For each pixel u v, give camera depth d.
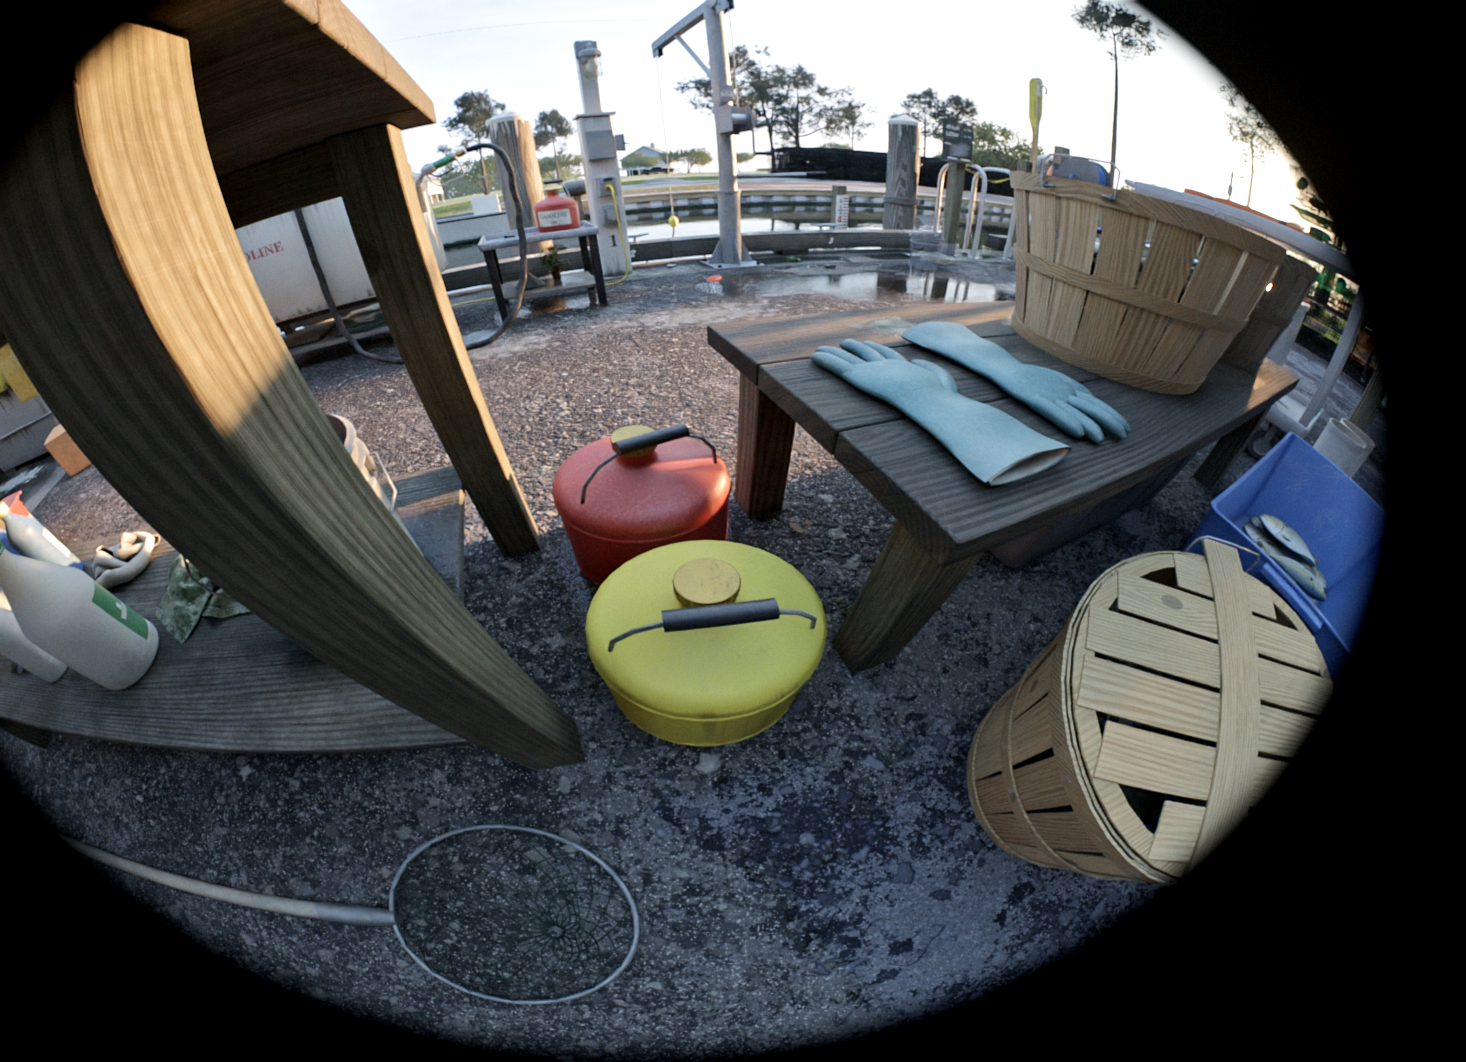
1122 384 0.475
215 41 0.078
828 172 19.902
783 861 0.378
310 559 0.166
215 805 0.397
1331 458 0.418
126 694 0.364
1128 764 0.196
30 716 0.276
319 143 0.362
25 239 0.055
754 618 0.357
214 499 0.135
